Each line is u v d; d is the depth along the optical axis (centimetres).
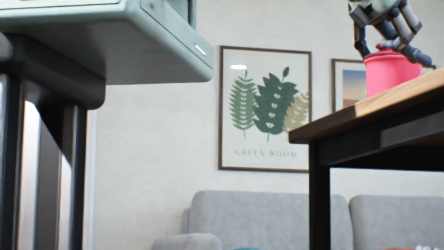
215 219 447.0
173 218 474.7
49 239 201.7
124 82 216.9
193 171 481.3
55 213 202.5
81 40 176.3
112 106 477.7
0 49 171.4
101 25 164.9
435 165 195.3
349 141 172.7
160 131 481.0
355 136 170.1
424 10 526.7
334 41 511.3
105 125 475.2
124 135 476.5
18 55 171.2
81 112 209.1
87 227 463.3
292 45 505.4
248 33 501.0
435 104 140.2
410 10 144.8
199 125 486.2
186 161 481.4
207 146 485.2
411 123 147.8
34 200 204.1
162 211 474.1
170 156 479.9
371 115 156.3
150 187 474.9
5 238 170.7
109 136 474.7
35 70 176.8
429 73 133.8
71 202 202.4
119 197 470.5
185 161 481.2
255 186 487.2
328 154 183.0
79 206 206.3
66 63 190.8
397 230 464.6
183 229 464.8
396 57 161.3
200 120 486.8
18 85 177.9
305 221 456.8
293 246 451.2
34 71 176.7
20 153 778.5
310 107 499.6
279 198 459.8
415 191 506.6
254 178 487.8
